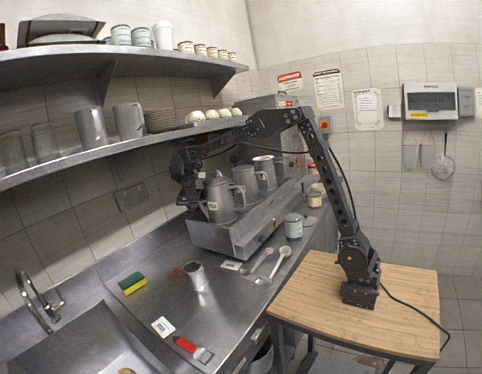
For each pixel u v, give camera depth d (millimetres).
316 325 451
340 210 497
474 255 1102
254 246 795
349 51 1236
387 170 1375
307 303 527
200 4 1072
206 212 923
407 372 732
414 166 1253
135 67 696
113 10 653
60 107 565
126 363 599
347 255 462
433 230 1281
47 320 481
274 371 866
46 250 539
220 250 812
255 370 796
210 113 970
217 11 1206
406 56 1041
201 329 498
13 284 413
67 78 549
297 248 805
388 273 553
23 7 334
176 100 1018
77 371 463
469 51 770
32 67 361
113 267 753
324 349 1060
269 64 1592
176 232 1043
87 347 527
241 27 1448
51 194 564
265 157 1202
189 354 422
